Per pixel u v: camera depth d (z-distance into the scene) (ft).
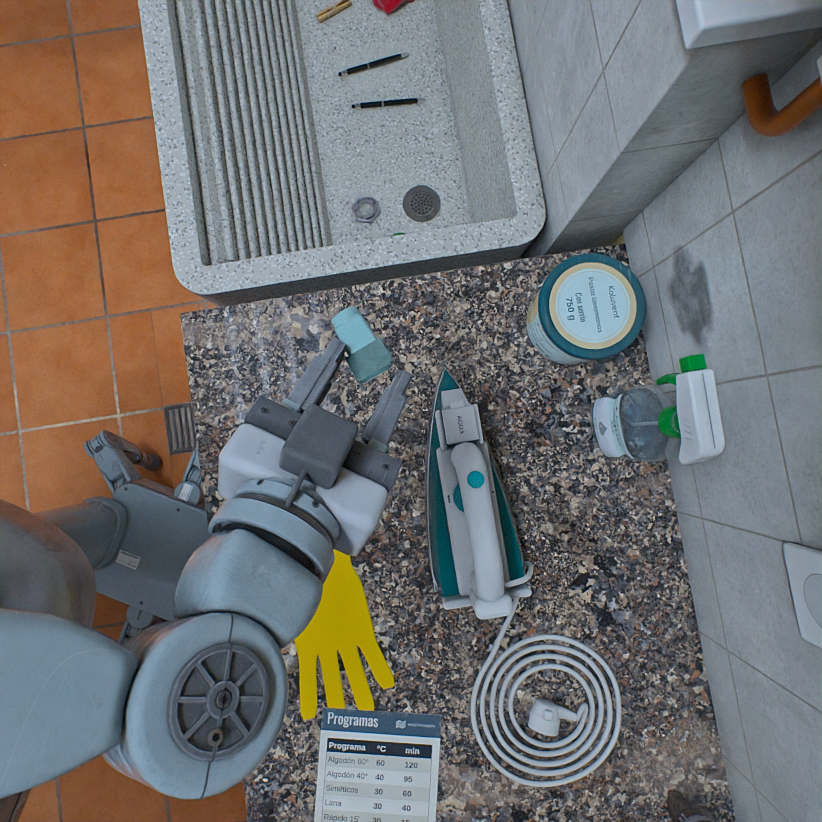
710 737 2.073
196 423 2.165
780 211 1.333
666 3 1.195
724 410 1.699
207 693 0.664
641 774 2.064
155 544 4.116
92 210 5.204
